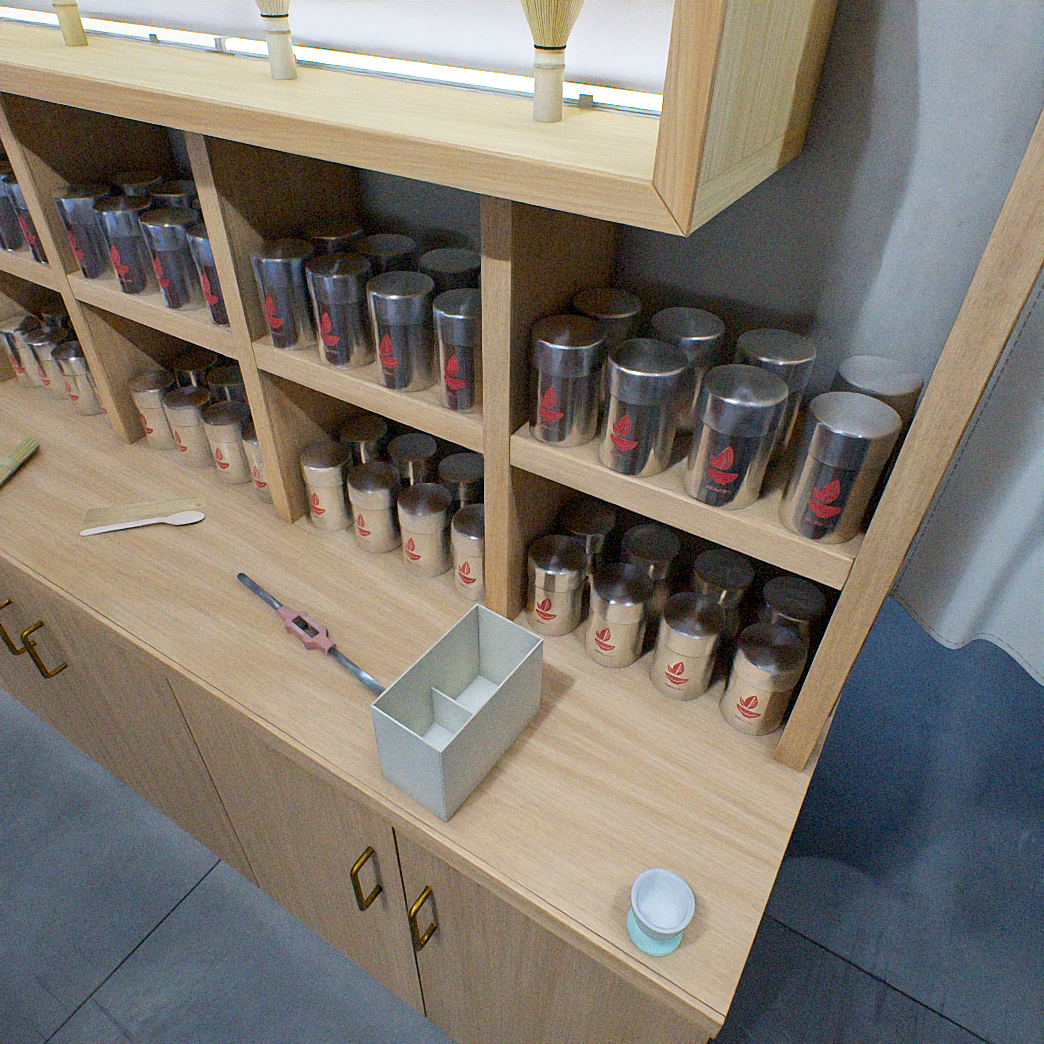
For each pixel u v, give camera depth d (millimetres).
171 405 1063
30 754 1548
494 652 785
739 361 645
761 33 452
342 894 1021
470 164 519
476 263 775
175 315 907
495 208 586
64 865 1372
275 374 862
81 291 995
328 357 805
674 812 711
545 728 780
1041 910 1347
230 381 1119
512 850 679
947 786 1535
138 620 885
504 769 742
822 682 667
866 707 1684
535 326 662
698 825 701
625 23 603
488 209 590
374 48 736
